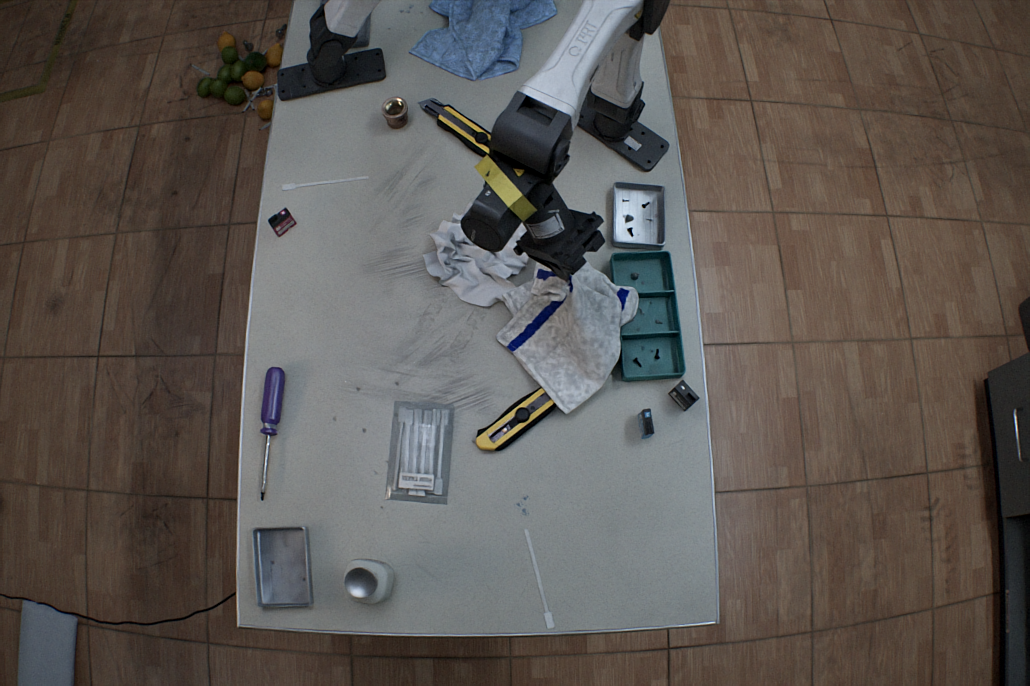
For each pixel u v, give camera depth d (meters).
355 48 1.286
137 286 2.010
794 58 2.232
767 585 1.755
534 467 1.064
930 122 2.169
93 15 2.351
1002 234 2.046
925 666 1.663
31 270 2.033
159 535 1.799
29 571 1.755
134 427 1.886
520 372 1.106
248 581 1.014
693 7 2.290
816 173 2.100
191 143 2.150
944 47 2.276
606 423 1.082
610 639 1.725
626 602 1.005
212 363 1.940
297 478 1.060
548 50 1.279
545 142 0.756
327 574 1.019
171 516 1.815
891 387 1.903
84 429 1.883
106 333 1.968
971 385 1.900
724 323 1.962
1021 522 1.676
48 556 1.771
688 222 1.177
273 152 1.223
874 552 1.769
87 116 2.201
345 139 1.227
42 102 2.234
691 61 2.219
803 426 1.876
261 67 2.163
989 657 1.655
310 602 0.986
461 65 1.263
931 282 1.996
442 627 0.997
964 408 1.880
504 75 1.263
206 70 2.236
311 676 1.696
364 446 1.074
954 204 2.076
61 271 2.029
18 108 2.233
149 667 1.688
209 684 1.682
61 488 1.831
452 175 1.203
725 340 1.948
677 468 1.061
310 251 1.166
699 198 2.073
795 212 2.061
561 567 1.021
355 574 0.927
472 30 1.259
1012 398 1.666
